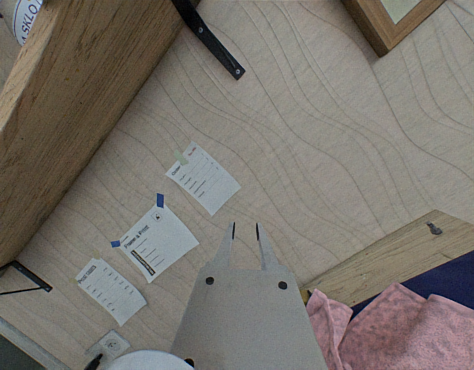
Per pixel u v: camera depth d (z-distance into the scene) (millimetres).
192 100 378
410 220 384
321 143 367
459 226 319
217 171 408
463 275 272
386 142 351
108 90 322
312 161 378
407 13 286
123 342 600
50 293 595
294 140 372
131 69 325
